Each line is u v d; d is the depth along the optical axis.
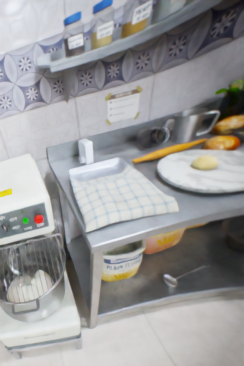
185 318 1.036
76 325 0.878
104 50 0.629
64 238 1.612
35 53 0.846
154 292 1.031
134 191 0.701
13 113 1.027
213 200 0.599
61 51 0.819
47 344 1.021
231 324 0.969
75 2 0.736
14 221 0.800
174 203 0.613
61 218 1.481
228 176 0.611
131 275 1.102
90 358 1.059
